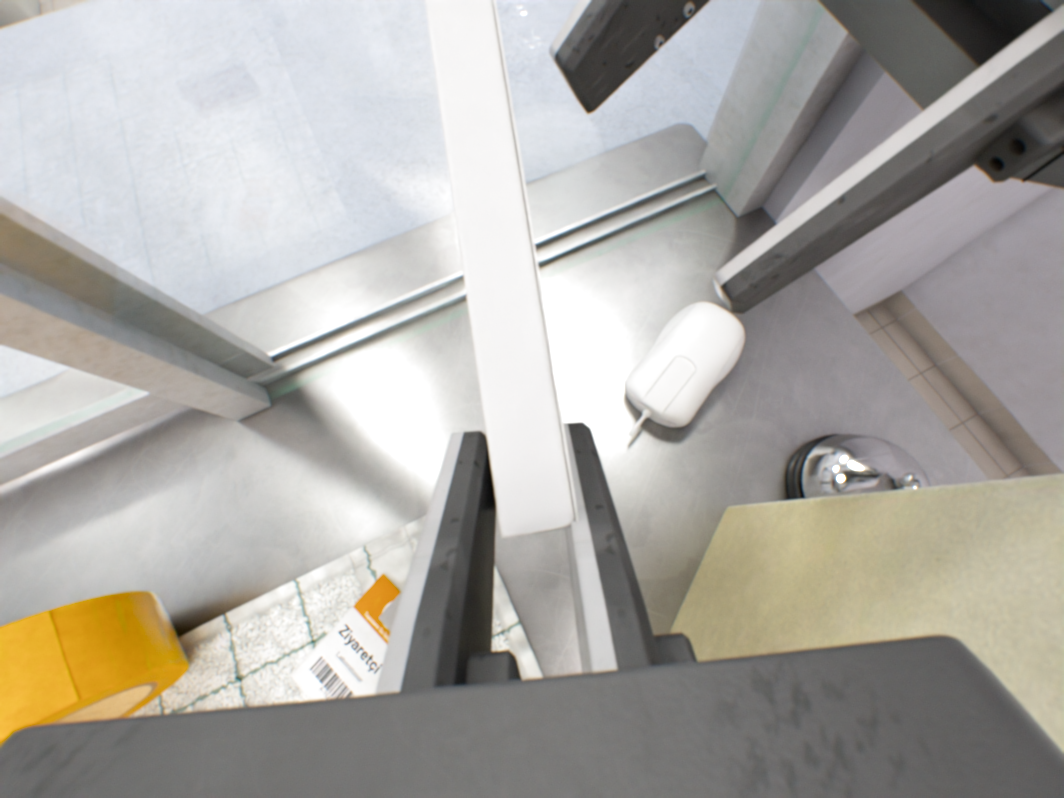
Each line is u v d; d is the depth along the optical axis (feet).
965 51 0.240
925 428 0.951
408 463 0.946
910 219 1.813
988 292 3.484
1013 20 0.225
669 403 0.897
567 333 1.044
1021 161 0.213
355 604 0.835
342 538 0.896
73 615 0.616
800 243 0.240
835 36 0.728
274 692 0.794
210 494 0.932
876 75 0.775
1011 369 3.576
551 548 0.883
